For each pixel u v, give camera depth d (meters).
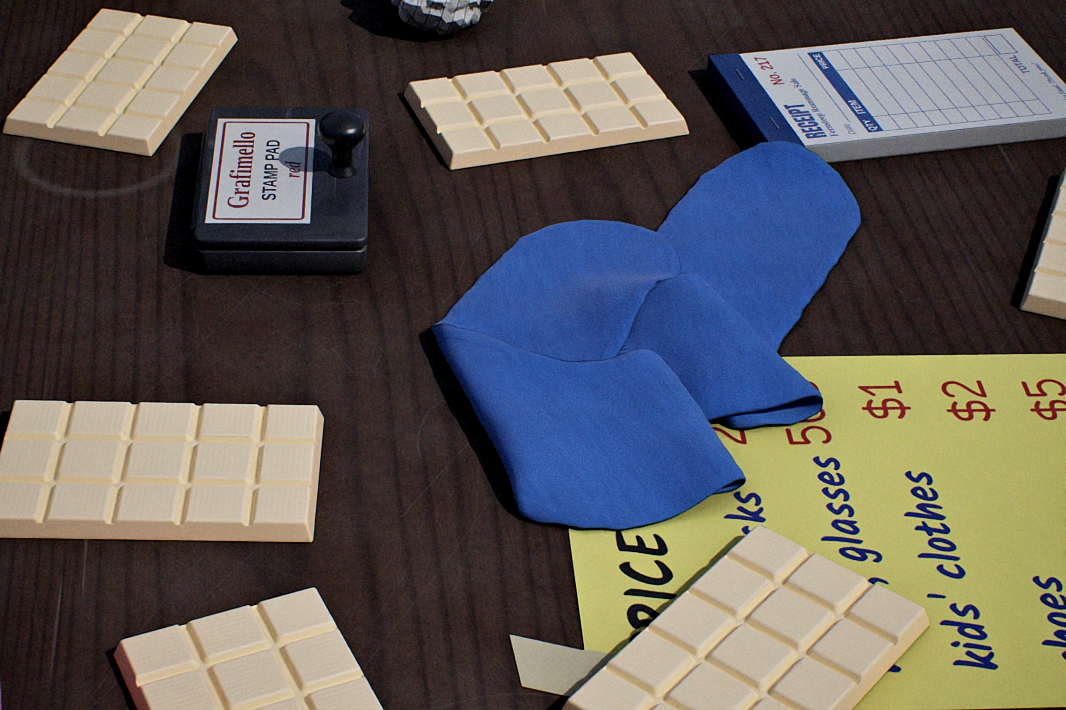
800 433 0.833
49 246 0.919
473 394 0.828
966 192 0.985
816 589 0.748
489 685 0.716
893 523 0.791
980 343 0.888
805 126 1.007
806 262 0.928
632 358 0.842
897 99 1.031
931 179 0.993
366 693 0.699
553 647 0.731
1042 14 1.136
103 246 0.920
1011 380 0.867
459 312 0.887
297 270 0.905
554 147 0.996
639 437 0.813
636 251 0.927
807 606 0.740
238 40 1.076
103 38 1.055
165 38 1.060
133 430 0.807
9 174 0.965
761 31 1.107
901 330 0.893
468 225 0.945
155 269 0.908
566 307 0.887
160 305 0.886
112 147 0.984
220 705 0.696
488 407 0.819
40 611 0.736
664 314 0.871
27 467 0.785
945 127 1.011
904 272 0.929
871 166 1.001
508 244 0.934
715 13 1.122
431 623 0.739
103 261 0.911
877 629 0.734
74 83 1.018
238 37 1.079
